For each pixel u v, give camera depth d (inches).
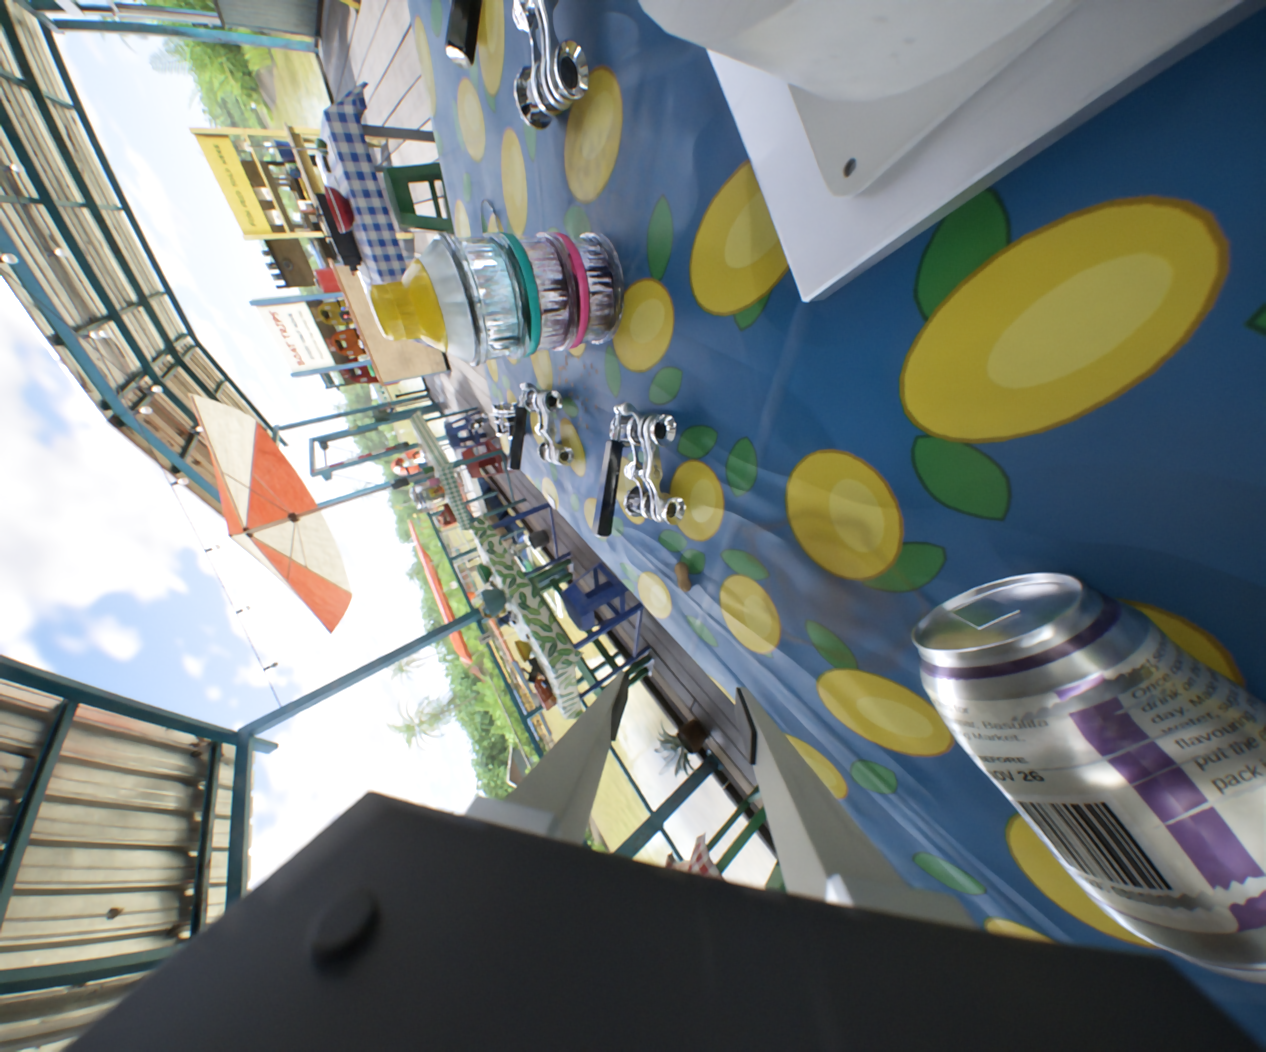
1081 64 2.93
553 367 15.88
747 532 9.91
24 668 54.59
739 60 3.49
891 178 4.34
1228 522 3.58
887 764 8.90
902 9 2.64
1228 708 3.58
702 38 3.06
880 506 6.70
